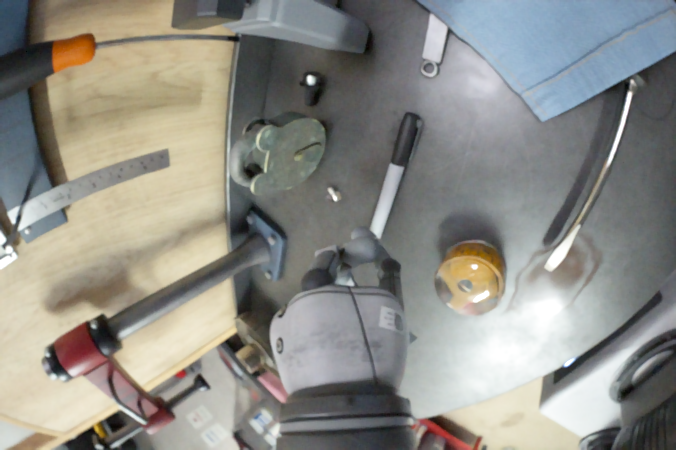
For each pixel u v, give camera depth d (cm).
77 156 13.9
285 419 7.2
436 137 16.6
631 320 10.1
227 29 18.1
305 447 5.7
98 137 14.9
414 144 17.7
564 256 11.7
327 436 5.9
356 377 7.9
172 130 21.5
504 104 12.2
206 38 13.6
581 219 10.0
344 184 24.5
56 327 17.3
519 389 102.0
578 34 5.5
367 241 14.1
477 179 15.8
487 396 22.0
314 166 24.8
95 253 20.4
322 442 5.7
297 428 6.5
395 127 18.5
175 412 146.7
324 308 9.6
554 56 7.9
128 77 14.0
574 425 13.8
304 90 22.5
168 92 18.4
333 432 6.1
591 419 11.7
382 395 7.2
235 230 38.0
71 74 9.1
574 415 13.9
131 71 13.9
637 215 7.3
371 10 14.4
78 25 6.7
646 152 5.5
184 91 19.7
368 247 13.9
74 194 12.1
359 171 22.7
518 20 8.2
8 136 5.8
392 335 9.4
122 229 22.6
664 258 5.5
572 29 5.6
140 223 24.5
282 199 32.3
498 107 12.6
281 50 21.8
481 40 10.7
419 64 14.7
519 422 106.7
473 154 15.3
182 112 21.1
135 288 28.5
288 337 9.7
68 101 10.3
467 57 12.2
